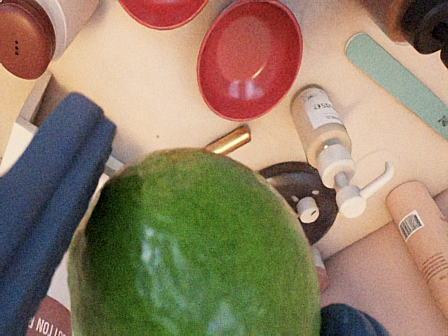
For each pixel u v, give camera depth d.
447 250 0.290
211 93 0.278
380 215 0.383
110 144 0.057
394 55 0.263
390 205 0.356
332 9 0.245
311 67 0.276
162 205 0.051
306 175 0.331
